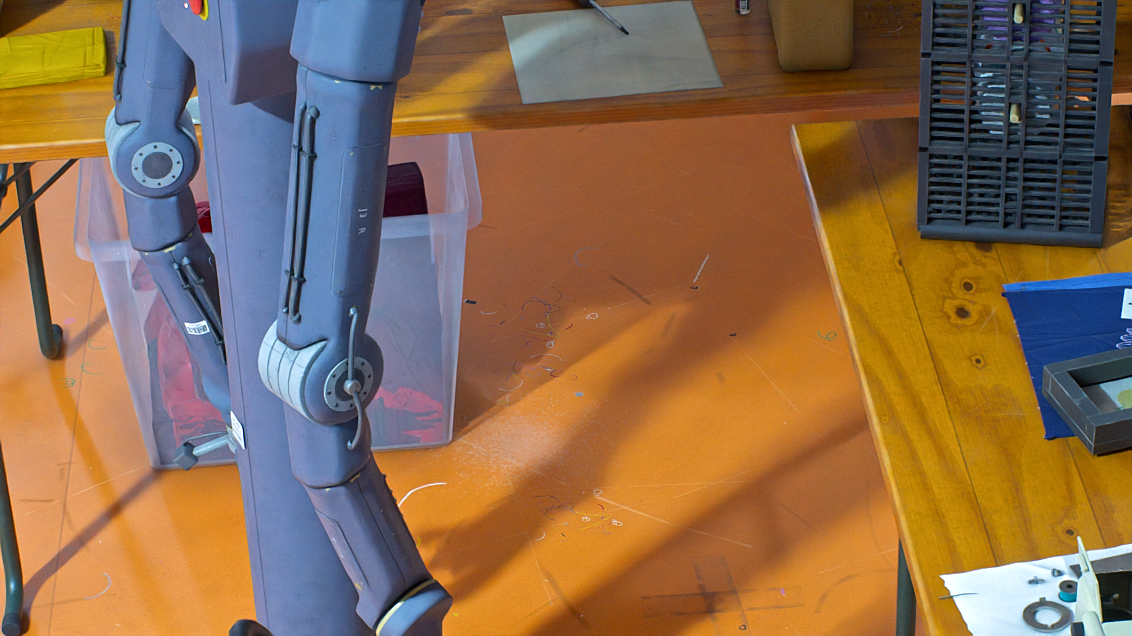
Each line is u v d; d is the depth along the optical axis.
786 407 4.421
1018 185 3.264
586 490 4.260
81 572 4.135
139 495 4.291
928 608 2.753
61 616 4.050
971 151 3.251
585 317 4.660
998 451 2.966
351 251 2.905
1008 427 3.002
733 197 4.966
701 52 3.743
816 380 4.481
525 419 4.422
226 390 3.575
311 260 2.908
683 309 4.669
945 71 3.530
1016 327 3.163
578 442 4.365
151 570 4.134
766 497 4.227
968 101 3.220
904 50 3.729
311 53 2.822
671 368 4.525
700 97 3.640
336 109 2.843
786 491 4.237
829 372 4.498
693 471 4.289
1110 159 3.470
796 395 4.448
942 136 3.515
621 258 4.810
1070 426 2.983
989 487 2.914
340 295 2.920
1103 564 2.792
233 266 3.186
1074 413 2.967
